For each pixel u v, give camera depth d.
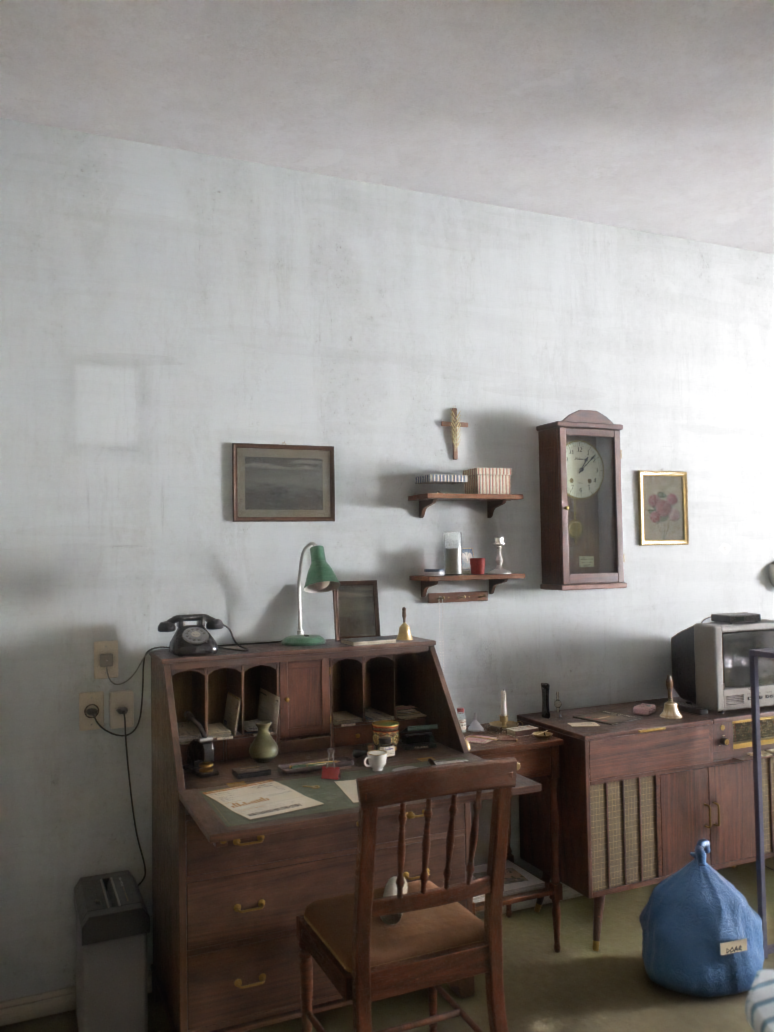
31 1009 2.566
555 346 3.475
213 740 2.619
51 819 2.621
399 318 3.187
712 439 3.808
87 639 2.686
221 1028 2.343
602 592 3.522
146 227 2.814
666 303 3.729
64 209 2.710
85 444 2.707
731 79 2.497
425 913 2.209
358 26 2.215
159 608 2.781
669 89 2.546
